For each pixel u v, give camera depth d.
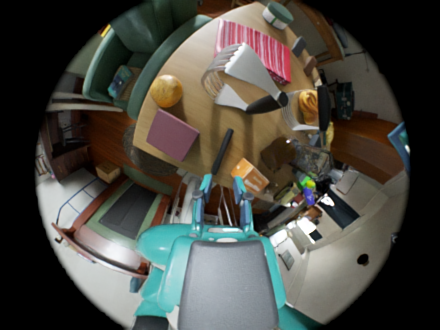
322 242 1.314
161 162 0.855
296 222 3.127
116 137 0.498
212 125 0.170
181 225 0.150
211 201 1.389
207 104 0.142
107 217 0.286
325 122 0.078
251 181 0.199
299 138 0.233
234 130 0.185
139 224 0.541
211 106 0.146
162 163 0.866
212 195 1.312
